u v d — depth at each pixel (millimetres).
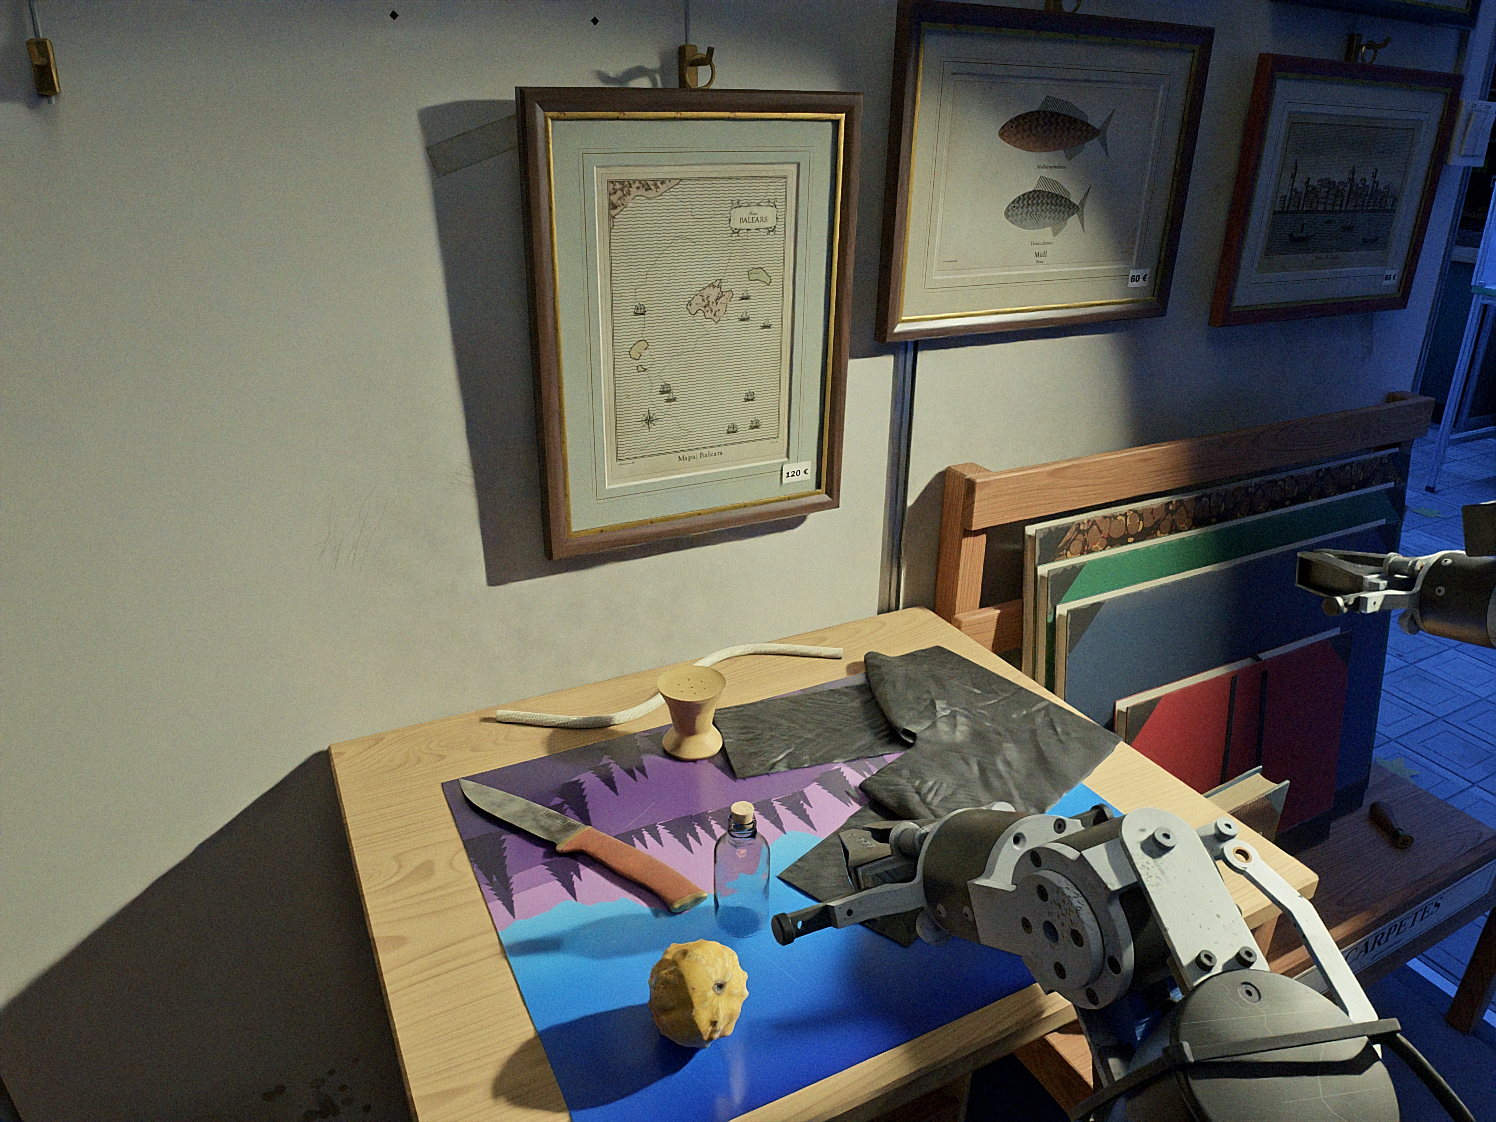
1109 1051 338
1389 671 2607
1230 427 1359
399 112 771
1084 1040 1149
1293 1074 267
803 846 802
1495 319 4476
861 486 1108
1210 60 1116
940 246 1012
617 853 779
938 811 824
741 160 877
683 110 831
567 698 1005
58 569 776
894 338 1017
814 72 912
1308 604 1356
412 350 842
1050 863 344
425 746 926
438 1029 635
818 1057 618
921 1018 646
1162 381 1265
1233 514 1310
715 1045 626
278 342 792
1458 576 609
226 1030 992
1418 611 631
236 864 934
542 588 977
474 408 884
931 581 1207
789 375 986
